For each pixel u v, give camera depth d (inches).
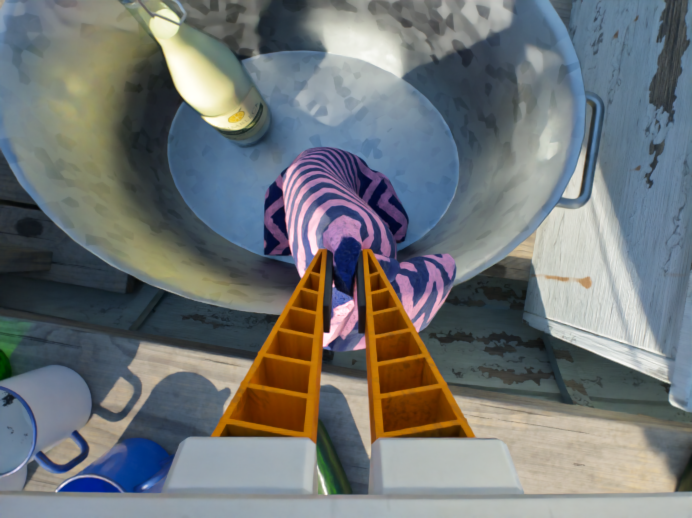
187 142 23.14
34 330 16.94
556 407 16.43
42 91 15.73
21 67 14.88
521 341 24.75
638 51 15.43
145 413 16.77
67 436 15.76
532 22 13.87
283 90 22.89
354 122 22.74
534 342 24.72
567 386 21.14
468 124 20.51
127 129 20.16
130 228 16.70
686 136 12.29
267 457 2.82
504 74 16.45
